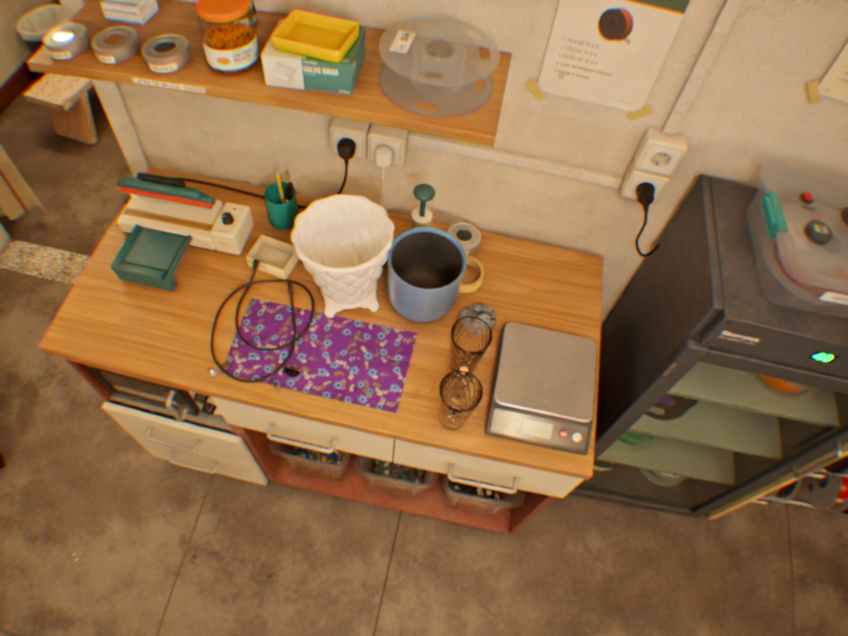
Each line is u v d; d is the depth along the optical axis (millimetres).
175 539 1758
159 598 1660
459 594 1753
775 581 1832
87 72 937
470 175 1324
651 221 1328
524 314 1300
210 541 1767
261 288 1277
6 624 1557
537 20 975
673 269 1200
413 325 1260
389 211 1485
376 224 1174
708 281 1012
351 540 1812
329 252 1233
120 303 1226
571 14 948
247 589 1704
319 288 1290
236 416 1254
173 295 1248
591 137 1165
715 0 872
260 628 1649
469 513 1784
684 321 1086
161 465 1877
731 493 1646
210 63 927
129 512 1785
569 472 1121
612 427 1405
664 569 1836
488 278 1343
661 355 1170
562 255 1398
